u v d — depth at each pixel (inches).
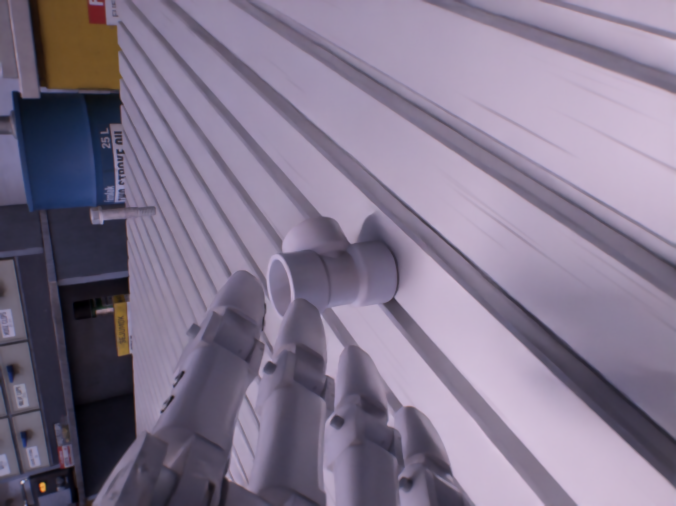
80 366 82.51
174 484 3.09
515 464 6.78
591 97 5.22
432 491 4.80
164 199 23.81
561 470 6.10
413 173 7.83
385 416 5.41
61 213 66.17
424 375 8.20
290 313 6.04
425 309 7.97
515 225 6.25
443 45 6.95
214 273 18.02
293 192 12.03
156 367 31.85
